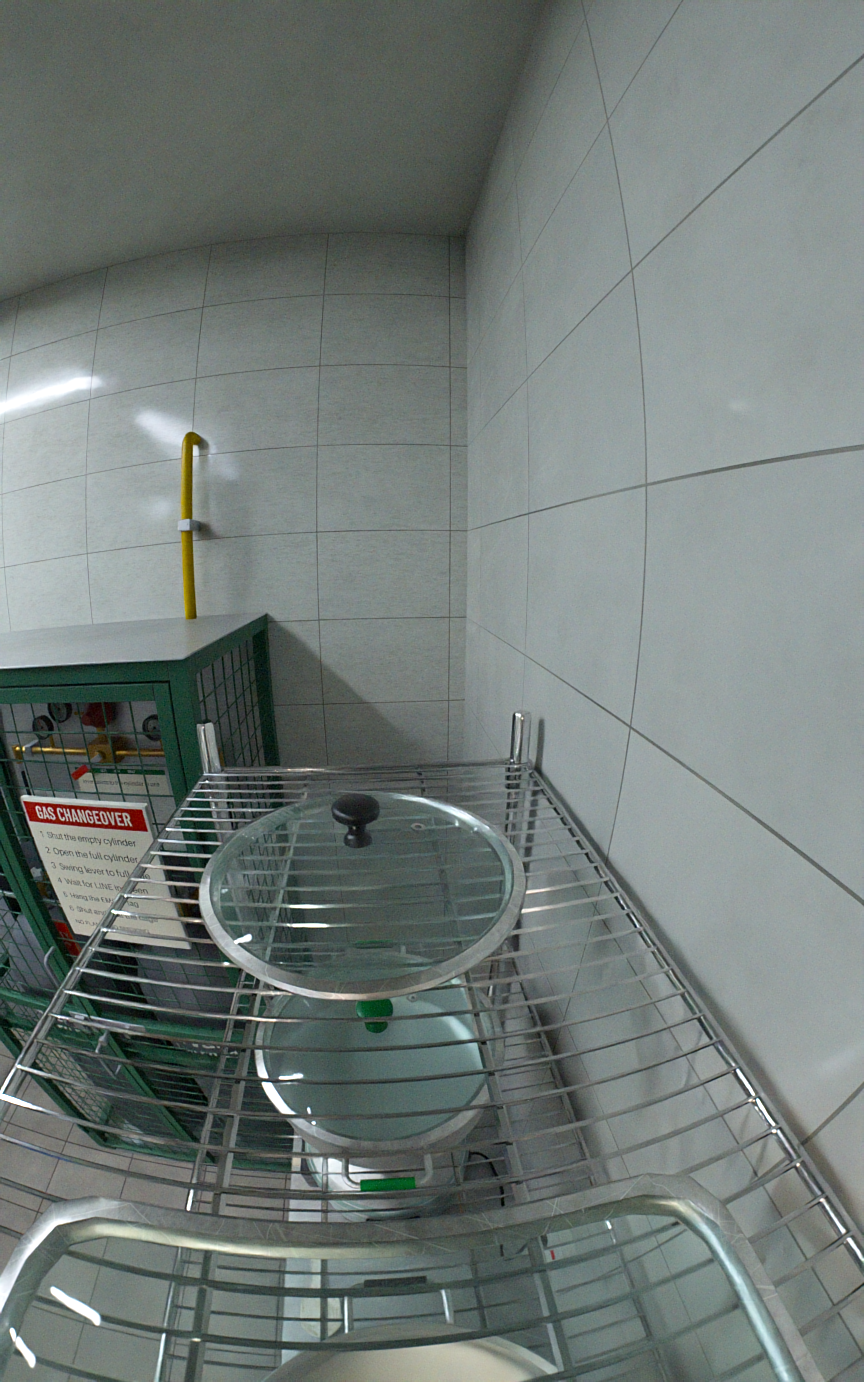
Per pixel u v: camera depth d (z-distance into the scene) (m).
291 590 1.021
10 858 0.594
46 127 0.278
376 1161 0.296
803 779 0.187
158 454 0.894
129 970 0.989
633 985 0.334
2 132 0.246
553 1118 0.464
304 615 1.039
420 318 0.883
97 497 0.895
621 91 0.185
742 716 0.237
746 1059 0.186
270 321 0.843
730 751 0.247
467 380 0.935
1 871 0.837
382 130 0.471
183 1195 0.841
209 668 1.027
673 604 0.305
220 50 0.253
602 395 0.367
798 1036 0.154
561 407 0.462
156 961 0.851
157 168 0.463
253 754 1.109
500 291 0.621
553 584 0.540
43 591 0.929
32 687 0.533
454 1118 0.311
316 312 0.851
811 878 0.173
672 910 0.295
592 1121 0.158
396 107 0.417
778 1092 0.153
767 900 0.202
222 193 0.584
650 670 0.341
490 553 0.835
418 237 0.816
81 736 1.024
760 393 0.187
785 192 0.115
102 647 0.632
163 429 0.879
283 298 0.829
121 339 0.793
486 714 0.913
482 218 0.661
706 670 0.271
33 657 0.570
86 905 0.630
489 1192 0.539
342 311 0.858
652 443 0.305
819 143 0.083
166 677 0.557
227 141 0.443
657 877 0.321
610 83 0.191
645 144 0.193
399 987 0.244
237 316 0.827
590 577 0.440
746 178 0.132
